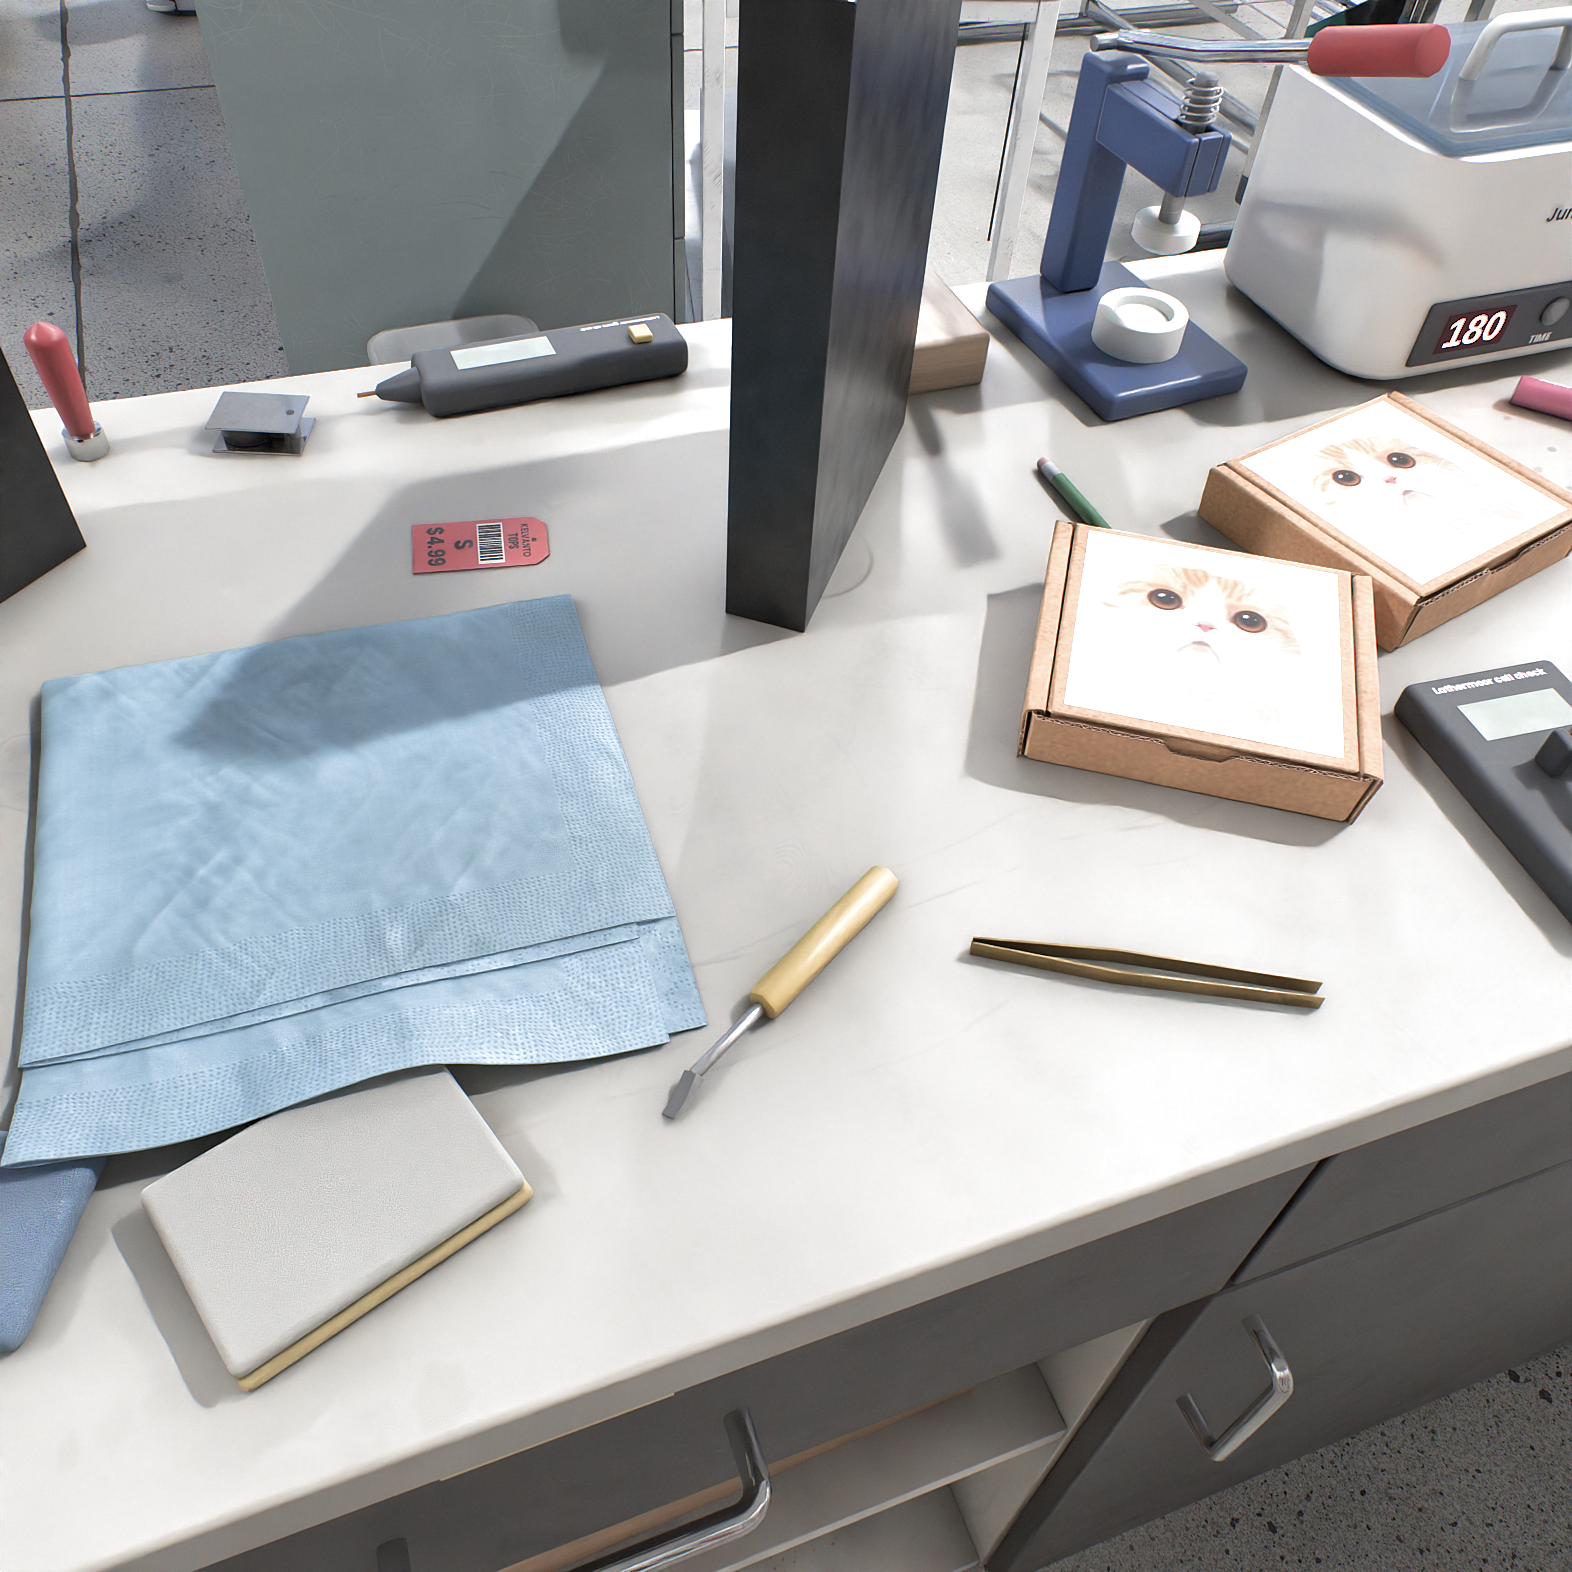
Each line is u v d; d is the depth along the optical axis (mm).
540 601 565
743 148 430
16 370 2288
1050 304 744
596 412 677
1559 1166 653
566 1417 369
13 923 451
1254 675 522
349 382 683
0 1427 347
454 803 491
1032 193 2970
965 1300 470
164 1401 353
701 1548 441
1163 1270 535
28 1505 336
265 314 2456
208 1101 403
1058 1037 442
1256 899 486
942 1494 1072
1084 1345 744
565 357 673
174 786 490
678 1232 390
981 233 2828
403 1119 396
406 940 448
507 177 1813
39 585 566
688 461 653
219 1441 347
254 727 512
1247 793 512
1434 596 576
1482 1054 446
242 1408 353
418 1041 411
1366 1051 445
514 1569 699
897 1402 538
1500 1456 1228
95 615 556
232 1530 341
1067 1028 444
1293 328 745
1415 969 468
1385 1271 688
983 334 691
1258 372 736
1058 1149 415
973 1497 1021
